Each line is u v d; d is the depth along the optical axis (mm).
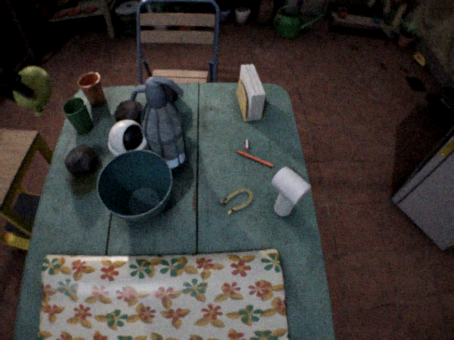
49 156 1007
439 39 2172
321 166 1739
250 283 648
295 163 852
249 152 868
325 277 675
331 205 1601
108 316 607
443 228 1355
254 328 607
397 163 1770
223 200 778
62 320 590
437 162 1212
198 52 2312
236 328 607
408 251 1449
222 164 842
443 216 1322
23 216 1242
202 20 1252
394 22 2575
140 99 977
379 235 1503
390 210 1587
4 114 1937
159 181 766
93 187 790
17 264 1350
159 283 640
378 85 2187
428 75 2338
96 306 616
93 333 583
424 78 2304
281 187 658
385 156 1797
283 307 631
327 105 2023
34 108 531
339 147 1822
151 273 647
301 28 2447
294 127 927
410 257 1430
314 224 751
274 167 842
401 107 2063
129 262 665
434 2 2125
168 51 2317
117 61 2247
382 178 1705
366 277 1379
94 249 696
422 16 2344
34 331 573
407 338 1197
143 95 988
